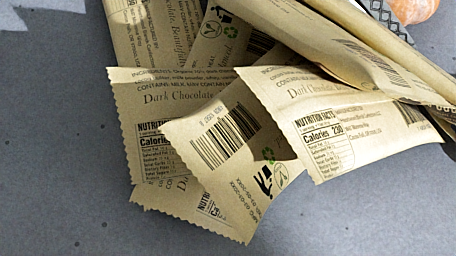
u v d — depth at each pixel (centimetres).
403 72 35.4
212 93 39.0
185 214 39.0
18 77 46.3
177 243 42.4
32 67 46.5
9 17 47.8
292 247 42.1
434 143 44.0
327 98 34.6
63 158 44.4
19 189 43.8
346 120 34.6
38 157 44.4
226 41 43.7
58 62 46.6
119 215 43.1
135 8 45.4
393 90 32.5
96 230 42.8
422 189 43.1
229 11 40.3
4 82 46.2
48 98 45.7
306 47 35.7
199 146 32.3
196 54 43.1
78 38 47.1
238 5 39.2
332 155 32.5
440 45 46.2
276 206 43.0
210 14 44.7
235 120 34.1
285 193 43.2
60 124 45.1
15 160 44.4
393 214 42.6
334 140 33.1
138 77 37.9
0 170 44.2
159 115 37.2
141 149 36.7
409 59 38.1
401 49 38.4
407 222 42.5
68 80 46.1
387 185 43.2
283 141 35.7
